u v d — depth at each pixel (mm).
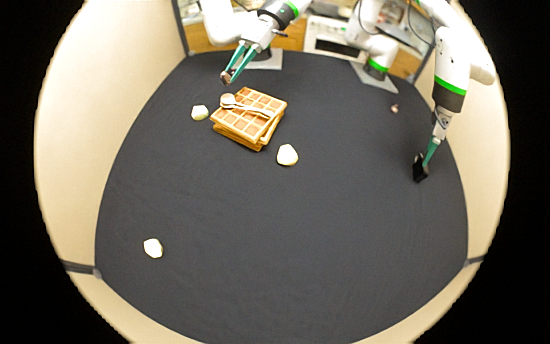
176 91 578
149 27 400
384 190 362
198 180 374
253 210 341
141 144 429
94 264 155
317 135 456
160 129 463
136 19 299
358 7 376
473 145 274
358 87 614
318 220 329
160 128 466
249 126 395
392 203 339
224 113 421
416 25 815
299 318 196
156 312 154
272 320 195
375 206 339
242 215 334
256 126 392
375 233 301
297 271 266
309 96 552
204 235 302
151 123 480
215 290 232
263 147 430
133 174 368
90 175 262
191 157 409
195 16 947
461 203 288
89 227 207
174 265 251
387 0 740
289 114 498
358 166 403
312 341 147
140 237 272
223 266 267
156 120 487
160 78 617
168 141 436
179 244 283
